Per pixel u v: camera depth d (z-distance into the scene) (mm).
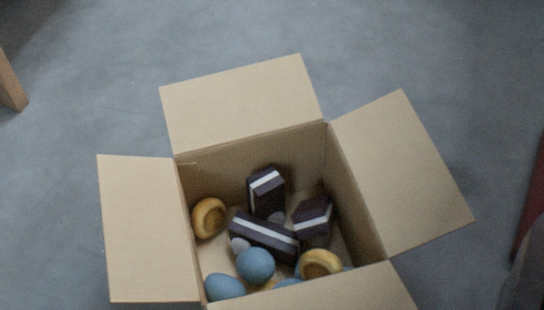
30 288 1007
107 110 1265
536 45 1064
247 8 1378
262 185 892
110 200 813
